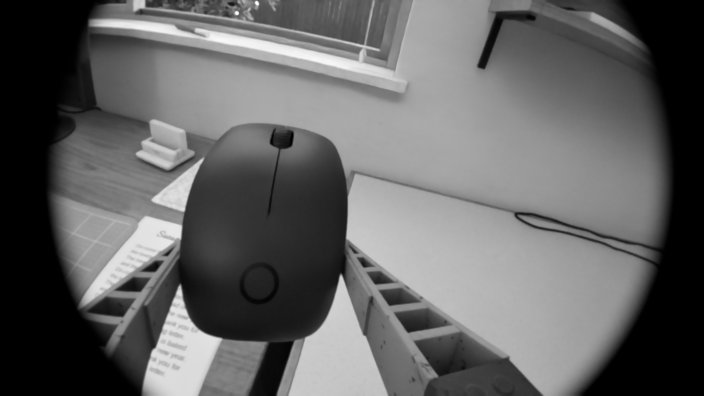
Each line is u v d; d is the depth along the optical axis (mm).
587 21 299
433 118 598
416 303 76
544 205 667
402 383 59
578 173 610
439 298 412
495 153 618
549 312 421
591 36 319
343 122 632
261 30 664
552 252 559
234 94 634
